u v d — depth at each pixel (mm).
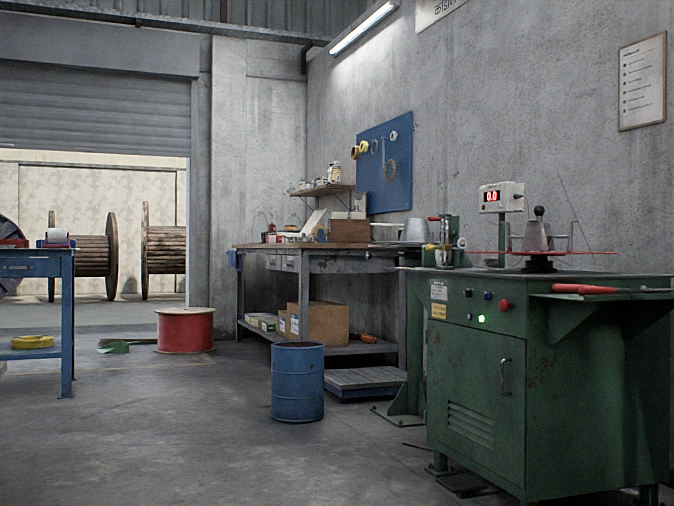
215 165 5768
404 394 3185
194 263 5745
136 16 5327
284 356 3062
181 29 5614
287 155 6119
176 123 5695
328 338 4124
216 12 6149
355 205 4814
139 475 2349
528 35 3005
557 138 2813
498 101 3228
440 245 2455
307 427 2991
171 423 3047
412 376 3172
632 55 2412
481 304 2075
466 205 3504
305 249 3911
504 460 1952
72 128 5405
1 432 2884
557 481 1894
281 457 2560
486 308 2049
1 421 3066
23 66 5311
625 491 2219
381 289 4546
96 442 2744
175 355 4971
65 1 5696
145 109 5613
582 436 1924
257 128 6018
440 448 2319
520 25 3062
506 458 1943
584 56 2659
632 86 2411
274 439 2801
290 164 6129
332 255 4024
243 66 5848
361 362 4708
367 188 4737
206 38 5852
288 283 6130
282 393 3067
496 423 1992
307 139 6158
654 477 2020
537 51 2943
